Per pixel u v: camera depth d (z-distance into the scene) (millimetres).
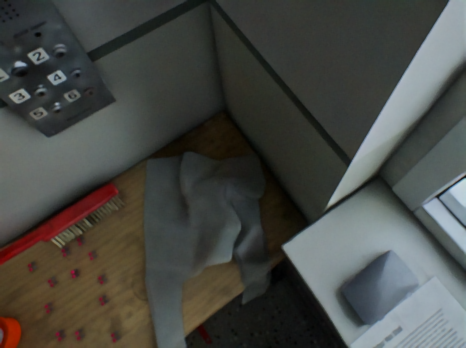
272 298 1572
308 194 787
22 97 591
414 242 731
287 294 1575
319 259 725
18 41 519
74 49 576
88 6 564
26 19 502
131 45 666
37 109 625
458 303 688
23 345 834
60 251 904
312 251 731
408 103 443
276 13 489
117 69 691
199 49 780
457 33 338
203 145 993
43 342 833
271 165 926
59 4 538
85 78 631
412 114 508
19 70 544
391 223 746
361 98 423
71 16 561
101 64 661
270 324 1536
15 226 890
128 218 926
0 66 532
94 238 912
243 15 586
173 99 862
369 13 341
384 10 324
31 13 499
